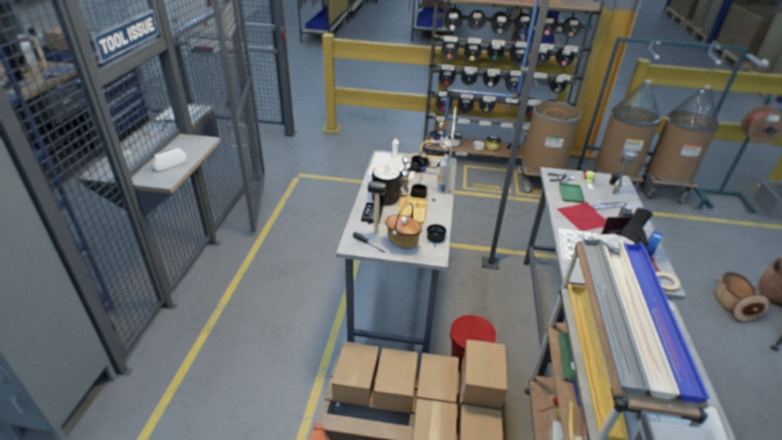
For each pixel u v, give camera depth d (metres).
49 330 2.359
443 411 2.513
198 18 3.452
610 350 1.741
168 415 2.747
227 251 3.905
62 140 4.864
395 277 3.735
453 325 2.984
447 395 2.590
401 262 2.590
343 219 4.313
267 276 3.690
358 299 3.532
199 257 3.834
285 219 4.281
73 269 2.439
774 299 3.610
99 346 2.736
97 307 2.648
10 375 2.208
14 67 4.102
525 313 3.483
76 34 2.284
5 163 2.018
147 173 2.942
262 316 3.366
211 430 2.685
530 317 3.454
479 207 4.547
